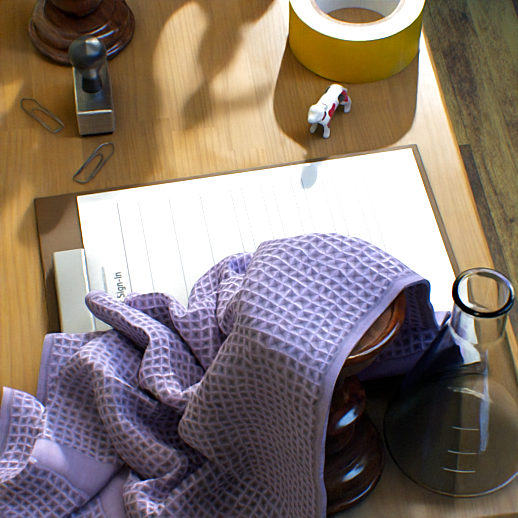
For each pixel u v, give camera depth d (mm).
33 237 1156
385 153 1201
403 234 1148
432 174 1195
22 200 1180
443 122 1231
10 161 1206
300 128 1228
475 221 1163
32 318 1107
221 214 1162
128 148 1214
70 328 1078
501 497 1010
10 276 1132
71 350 1057
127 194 1175
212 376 903
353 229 1151
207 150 1213
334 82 1261
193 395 929
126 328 1037
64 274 1110
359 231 1150
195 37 1297
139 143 1218
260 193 1175
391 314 880
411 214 1161
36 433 1027
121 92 1255
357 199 1171
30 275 1132
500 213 2343
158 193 1176
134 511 964
